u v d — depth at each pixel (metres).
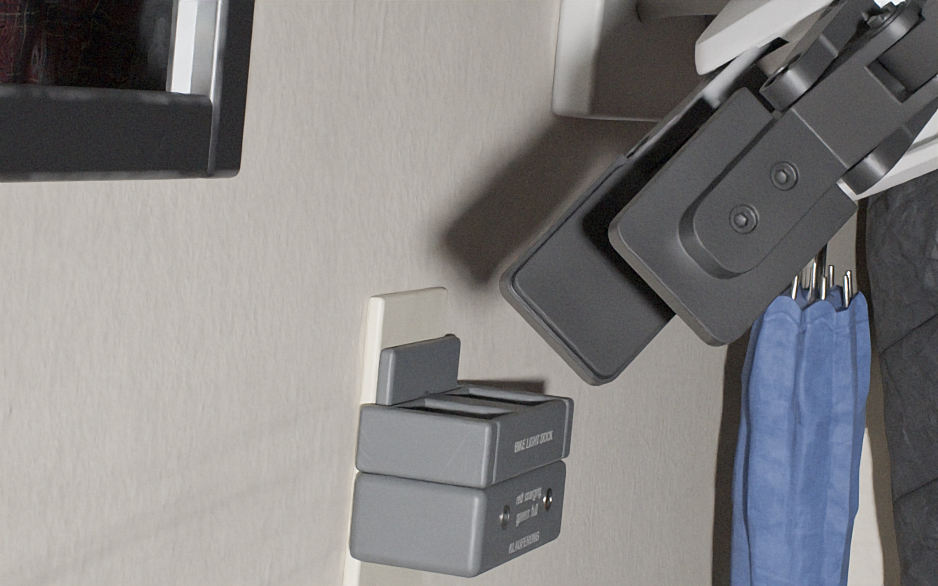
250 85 0.810
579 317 0.577
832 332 1.324
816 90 0.518
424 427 0.905
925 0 0.542
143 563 0.776
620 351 0.578
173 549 0.795
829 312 1.322
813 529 1.339
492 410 0.940
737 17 0.583
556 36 1.099
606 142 1.188
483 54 1.013
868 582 1.872
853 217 1.770
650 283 0.518
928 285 1.671
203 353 0.799
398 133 0.936
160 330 0.769
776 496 1.337
